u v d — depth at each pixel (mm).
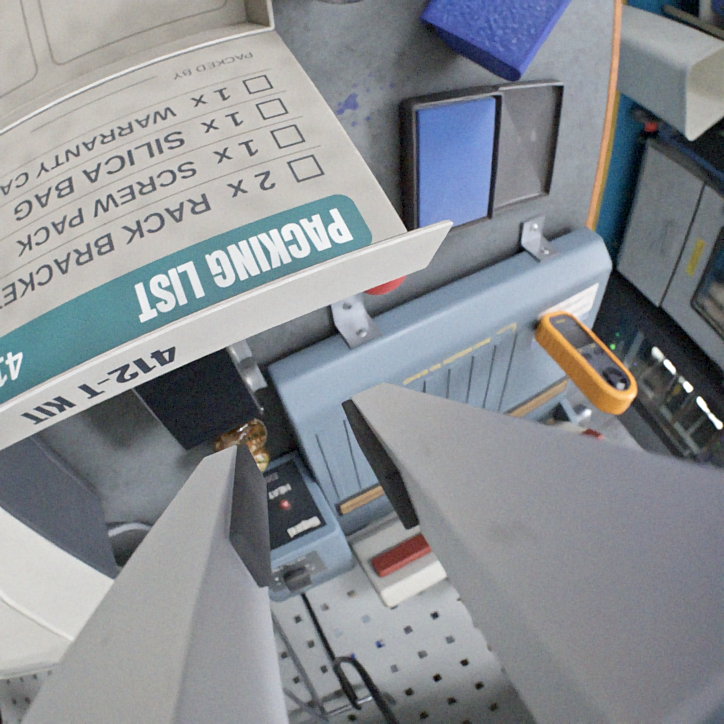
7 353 120
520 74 207
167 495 436
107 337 126
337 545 429
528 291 392
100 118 146
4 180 134
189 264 135
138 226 136
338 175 150
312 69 225
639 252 1938
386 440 59
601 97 323
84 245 132
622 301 2168
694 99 1066
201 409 318
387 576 459
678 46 846
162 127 148
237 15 182
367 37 222
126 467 380
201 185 143
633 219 1879
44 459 293
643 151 1767
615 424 642
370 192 150
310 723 419
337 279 124
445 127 274
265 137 151
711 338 1687
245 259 138
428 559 462
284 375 354
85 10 142
